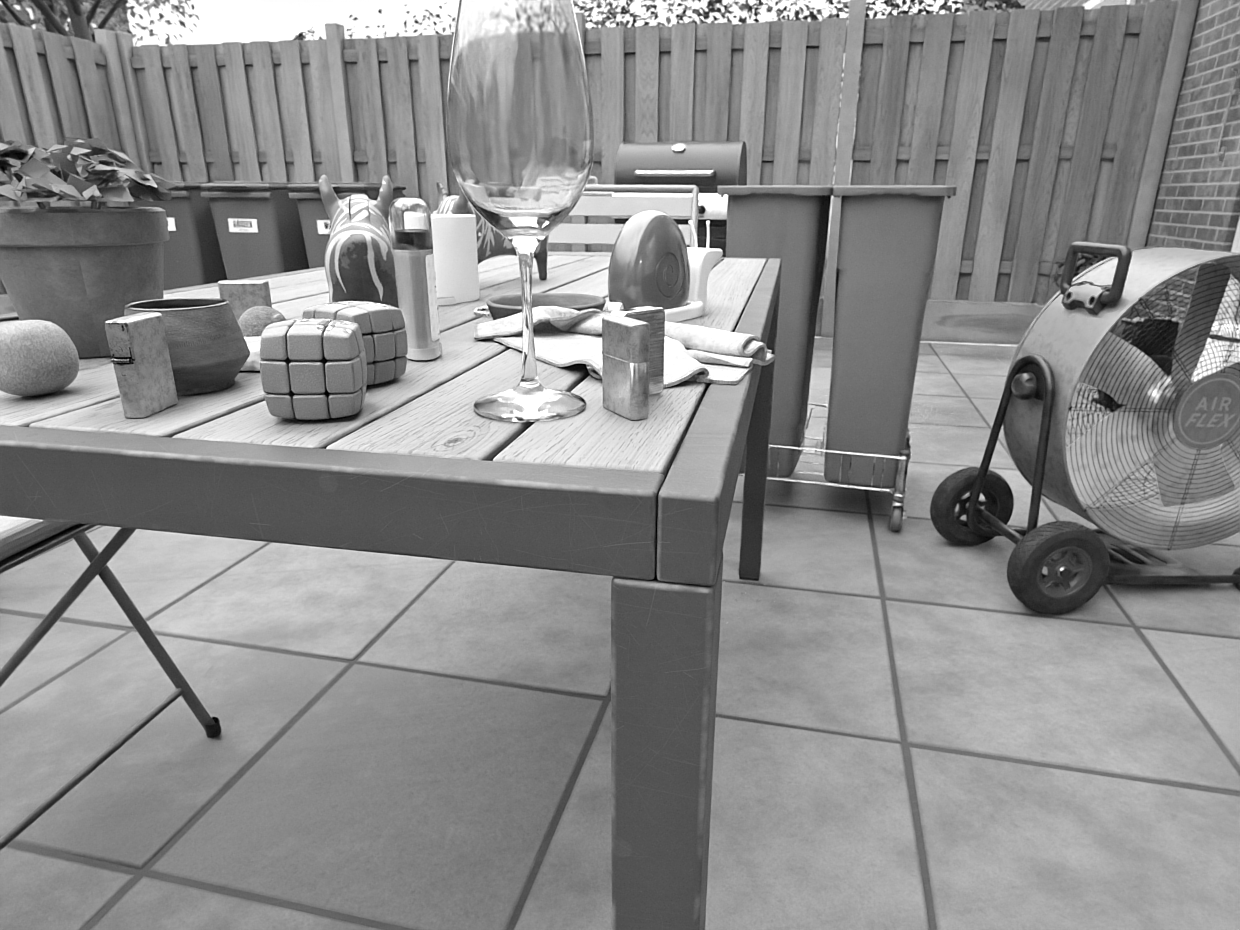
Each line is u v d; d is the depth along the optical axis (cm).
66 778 121.1
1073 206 444.6
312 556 194.9
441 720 134.6
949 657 153.9
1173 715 137.2
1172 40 409.3
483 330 71.2
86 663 150.6
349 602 173.0
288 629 162.3
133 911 99.0
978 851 108.5
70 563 190.9
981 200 457.1
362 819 113.4
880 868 105.5
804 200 190.7
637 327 44.2
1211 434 167.6
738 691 142.9
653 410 48.2
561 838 110.1
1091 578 166.6
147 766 123.6
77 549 198.4
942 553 198.5
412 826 112.1
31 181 56.1
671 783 40.0
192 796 117.5
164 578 183.5
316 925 97.1
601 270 139.4
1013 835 111.2
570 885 102.6
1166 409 164.6
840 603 173.9
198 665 150.0
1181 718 136.4
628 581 36.8
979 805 116.7
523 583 181.8
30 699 140.0
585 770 123.0
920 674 148.3
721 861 106.4
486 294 103.2
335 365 44.2
